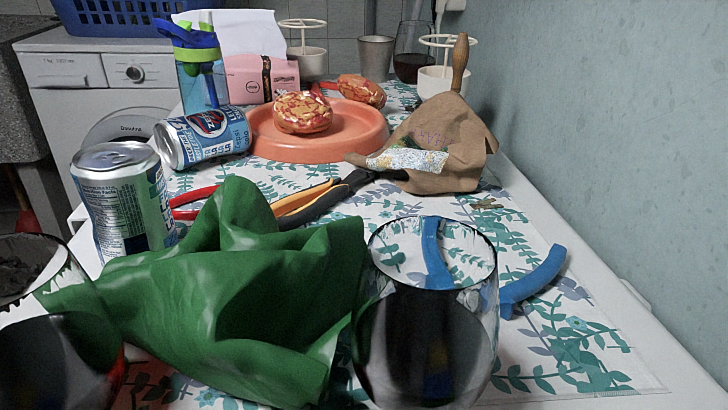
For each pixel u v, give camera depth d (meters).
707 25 0.476
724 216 0.463
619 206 0.616
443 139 0.629
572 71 0.713
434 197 0.586
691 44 0.495
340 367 0.352
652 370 0.357
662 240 0.544
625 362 0.362
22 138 1.472
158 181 0.418
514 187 0.615
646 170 0.564
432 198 0.584
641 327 0.397
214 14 0.851
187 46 0.664
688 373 0.356
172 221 0.450
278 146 0.663
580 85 0.694
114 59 1.349
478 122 0.636
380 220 0.536
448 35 0.893
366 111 0.809
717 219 0.471
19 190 1.922
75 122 1.432
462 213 0.553
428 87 0.859
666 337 0.387
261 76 0.865
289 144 0.660
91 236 0.501
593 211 0.673
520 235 0.513
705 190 0.483
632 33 0.581
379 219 0.538
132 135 1.381
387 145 0.711
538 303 0.418
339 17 1.897
